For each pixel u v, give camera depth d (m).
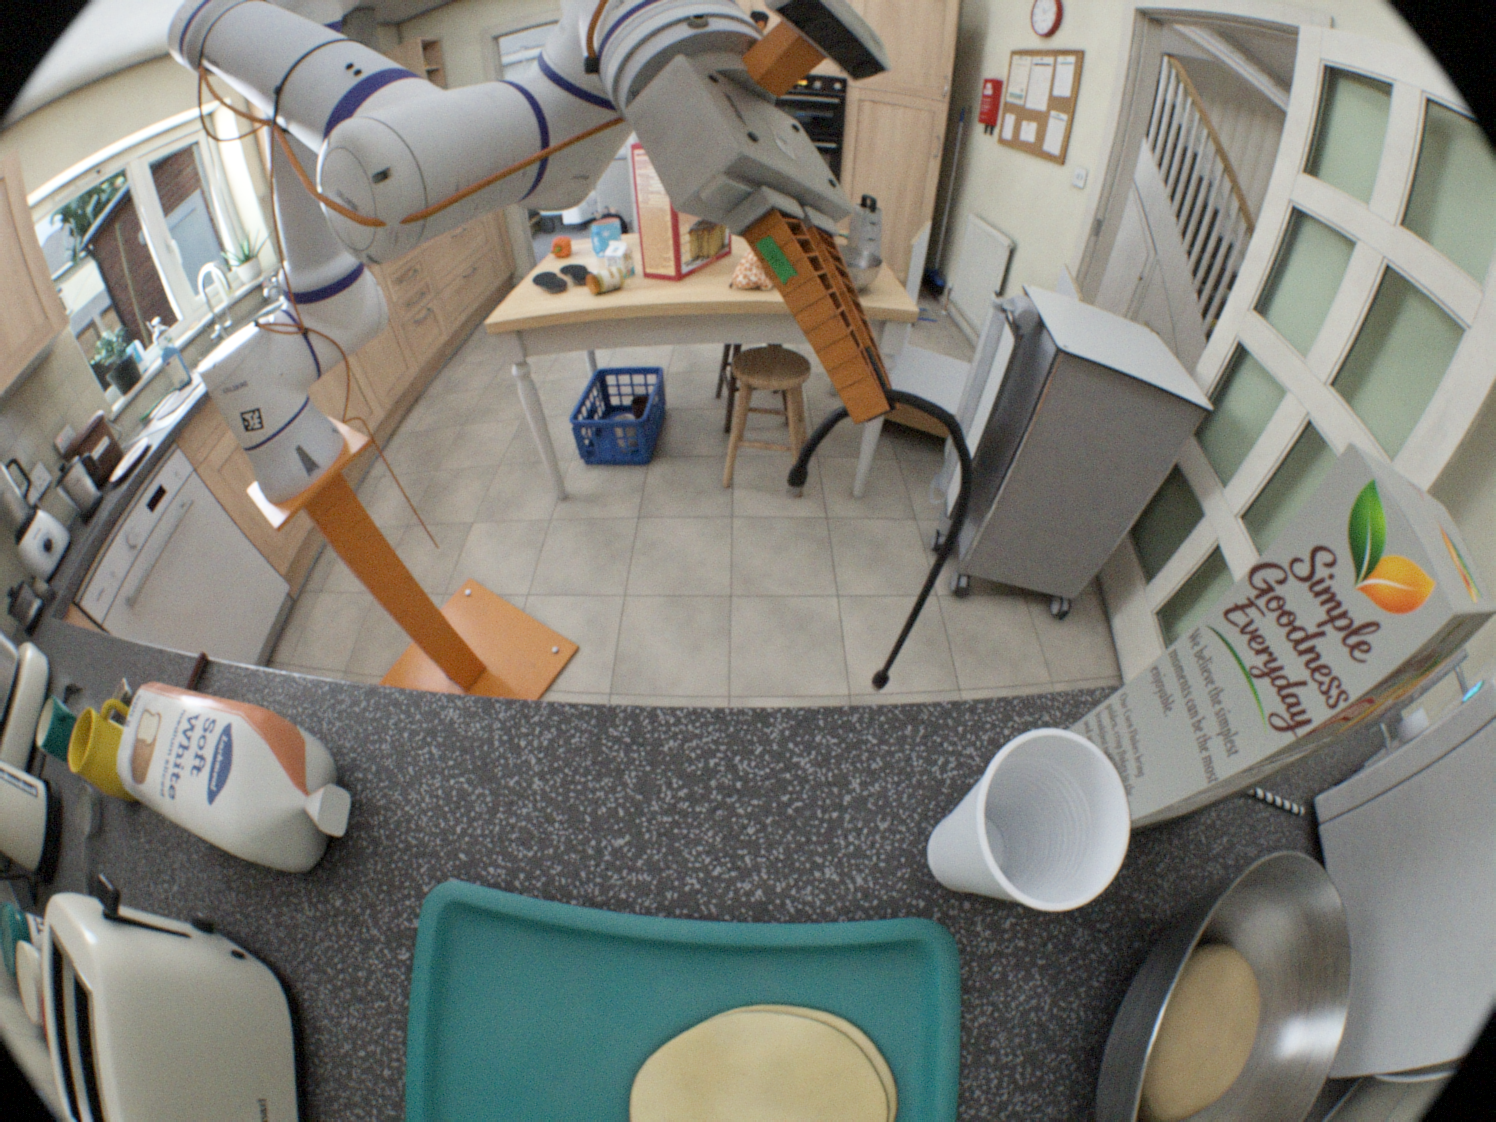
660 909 0.280
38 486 0.420
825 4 0.118
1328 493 0.089
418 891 0.271
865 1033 0.224
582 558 1.626
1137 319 2.530
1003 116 1.642
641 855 0.301
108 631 0.595
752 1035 0.223
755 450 1.947
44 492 0.459
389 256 0.204
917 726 0.355
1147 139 1.897
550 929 0.260
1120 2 0.559
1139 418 0.884
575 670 1.381
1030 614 1.481
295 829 0.233
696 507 1.760
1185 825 0.280
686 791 0.329
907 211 2.424
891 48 1.592
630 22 0.151
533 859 0.295
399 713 0.355
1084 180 1.274
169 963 0.101
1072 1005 0.214
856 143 2.105
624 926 0.258
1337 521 0.086
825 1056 0.212
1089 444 0.990
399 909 0.260
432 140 0.165
